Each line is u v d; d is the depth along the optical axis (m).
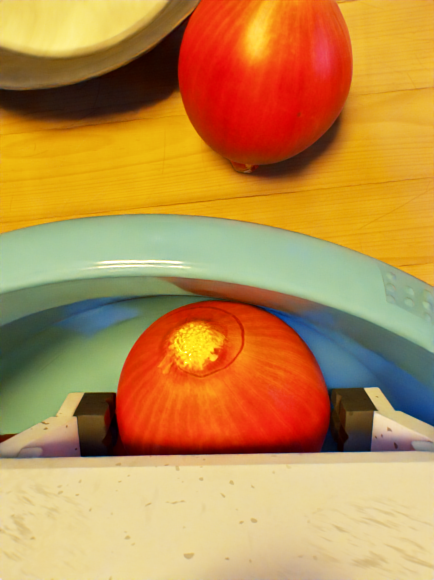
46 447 0.133
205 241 0.119
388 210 0.247
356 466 0.103
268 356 0.136
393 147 0.242
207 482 0.099
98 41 0.235
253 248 0.119
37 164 0.246
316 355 0.240
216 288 0.132
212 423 0.128
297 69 0.168
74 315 0.215
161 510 0.092
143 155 0.245
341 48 0.175
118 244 0.119
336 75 0.176
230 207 0.248
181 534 0.086
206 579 0.078
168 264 0.117
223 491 0.097
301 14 0.163
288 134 0.184
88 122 0.243
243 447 0.130
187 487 0.098
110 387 0.261
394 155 0.243
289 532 0.086
